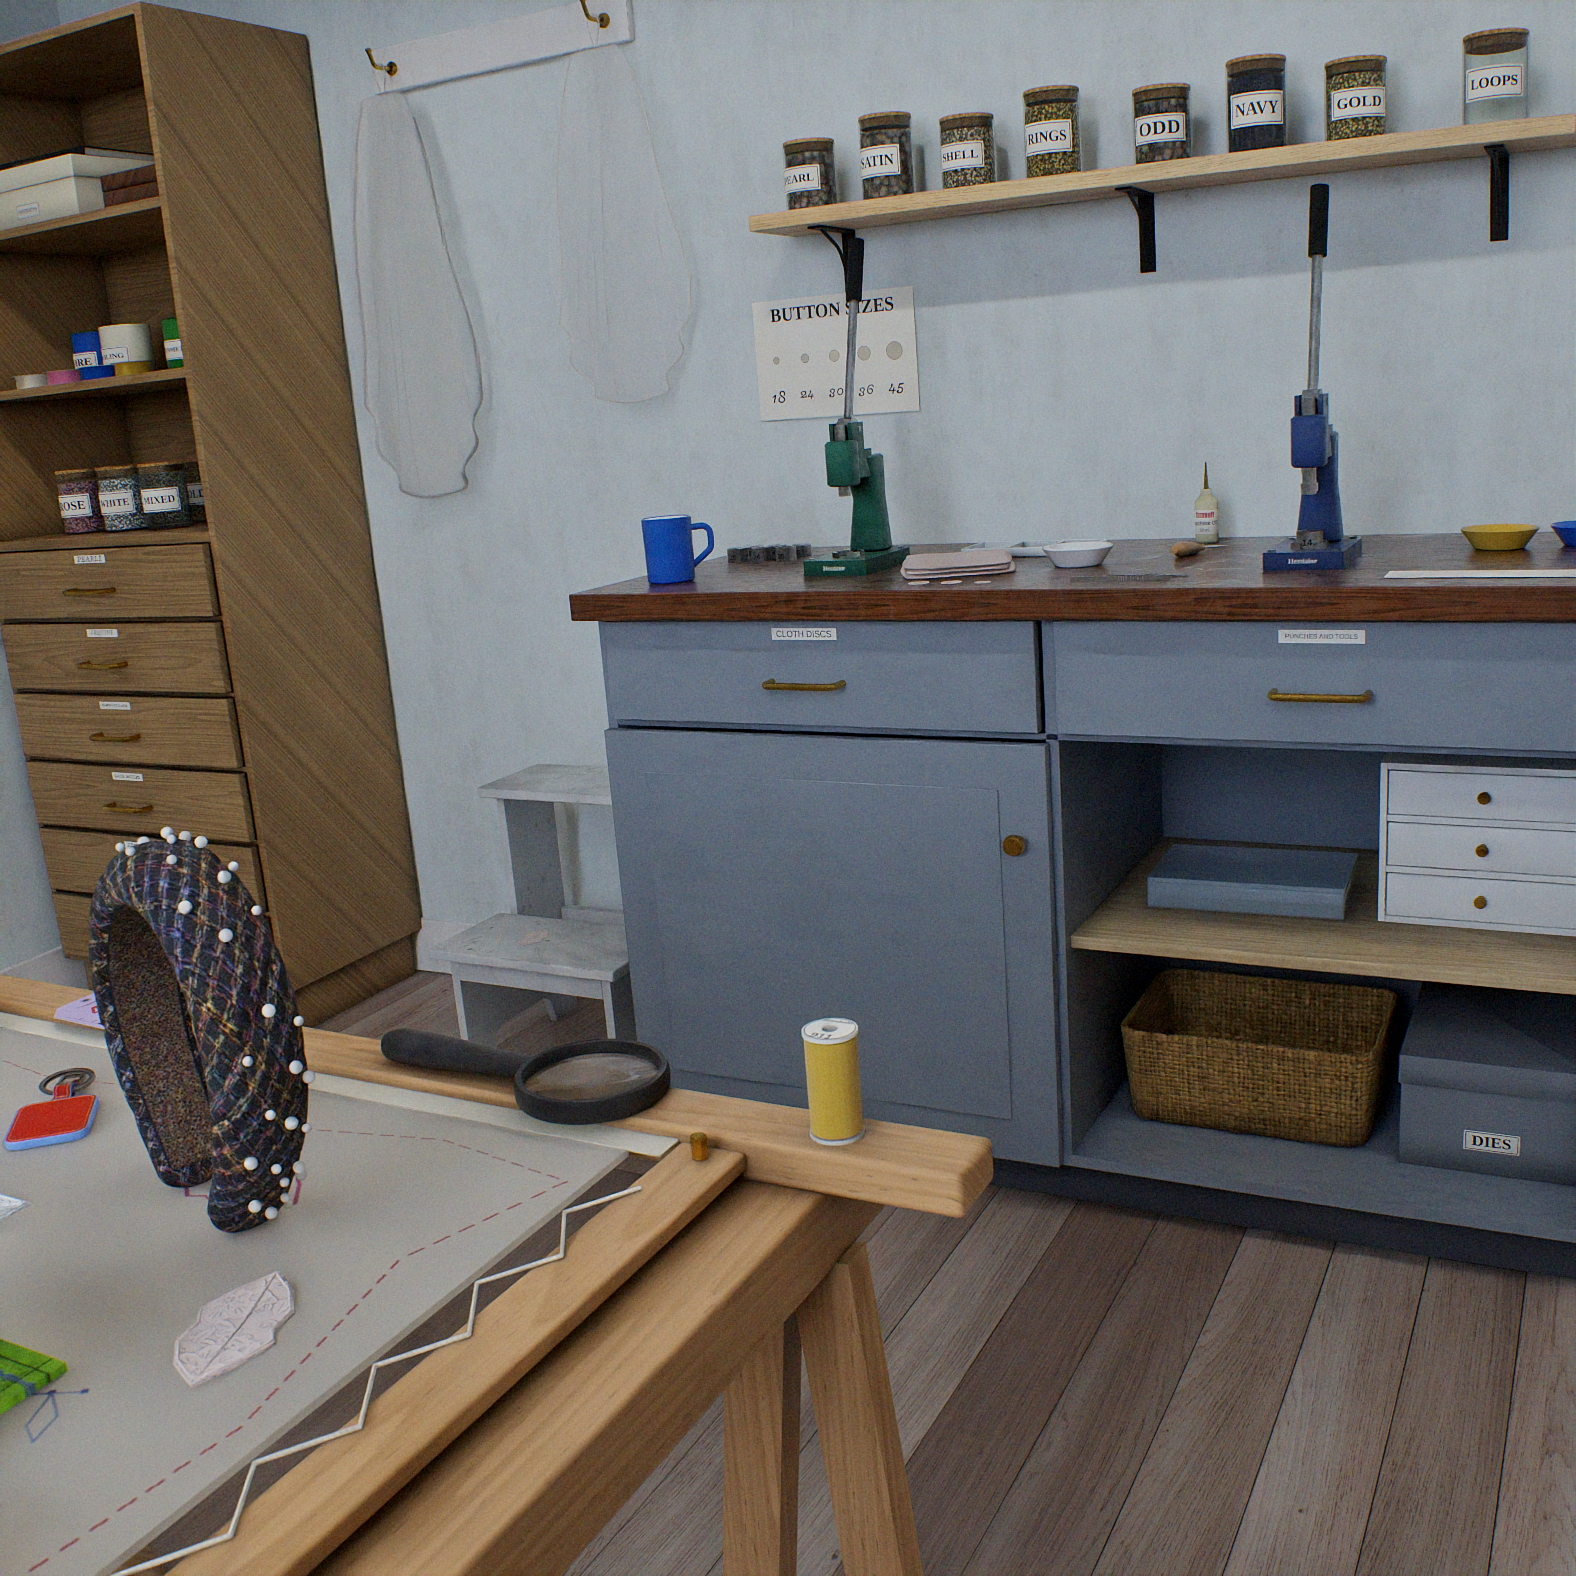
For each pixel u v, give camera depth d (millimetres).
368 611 3207
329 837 3139
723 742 2269
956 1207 736
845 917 2244
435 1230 730
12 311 3161
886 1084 2283
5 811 3263
